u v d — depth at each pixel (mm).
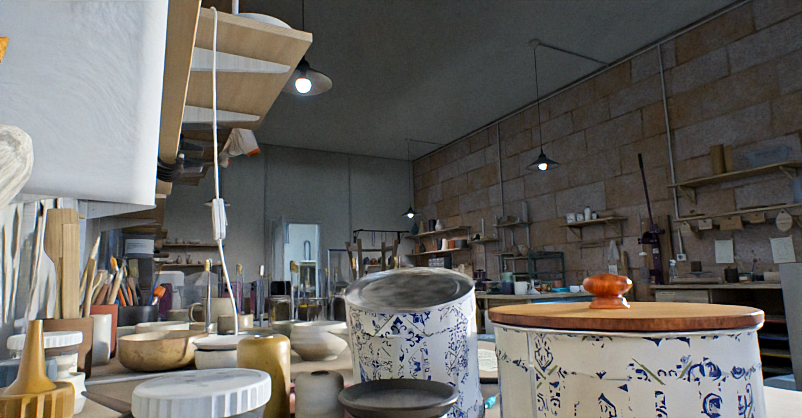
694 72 4464
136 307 1086
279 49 900
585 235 5530
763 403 178
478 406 379
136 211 1309
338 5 4065
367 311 345
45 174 166
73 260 655
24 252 715
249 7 4060
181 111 378
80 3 178
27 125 164
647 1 4130
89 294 699
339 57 5001
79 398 486
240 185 7702
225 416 233
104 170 179
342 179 8593
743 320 169
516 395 200
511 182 6727
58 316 654
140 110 188
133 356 687
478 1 4061
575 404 177
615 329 168
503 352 214
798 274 1343
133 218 1574
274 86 1067
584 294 3306
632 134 5028
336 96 6044
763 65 3953
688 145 4490
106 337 802
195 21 250
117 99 183
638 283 4902
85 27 178
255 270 7636
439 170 8474
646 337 167
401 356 340
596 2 4124
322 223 8295
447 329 341
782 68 3830
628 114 5081
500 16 4302
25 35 167
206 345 616
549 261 6020
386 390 314
